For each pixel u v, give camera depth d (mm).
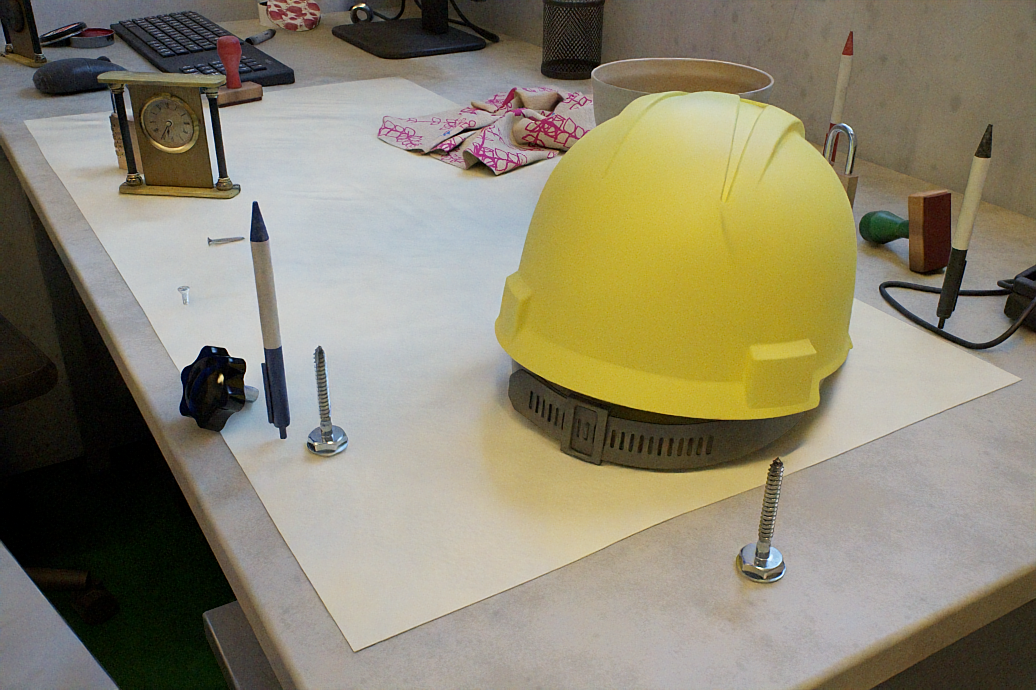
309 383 628
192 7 1635
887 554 491
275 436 575
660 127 545
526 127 1042
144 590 1547
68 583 1451
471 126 1061
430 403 608
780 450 567
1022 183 900
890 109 1001
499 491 531
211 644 724
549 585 469
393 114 1168
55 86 1203
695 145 531
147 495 1756
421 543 493
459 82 1308
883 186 964
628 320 522
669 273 512
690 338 516
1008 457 565
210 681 1389
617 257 521
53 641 633
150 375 636
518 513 515
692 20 1214
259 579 471
